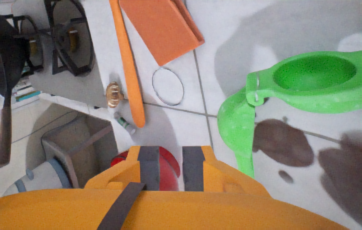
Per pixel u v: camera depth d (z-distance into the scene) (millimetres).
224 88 232
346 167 178
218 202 50
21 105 1108
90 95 539
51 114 1232
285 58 185
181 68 267
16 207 54
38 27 686
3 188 1044
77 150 976
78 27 505
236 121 170
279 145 203
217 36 225
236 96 188
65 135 1283
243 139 164
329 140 178
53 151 1031
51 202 53
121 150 413
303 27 170
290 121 192
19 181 891
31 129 1139
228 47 219
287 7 175
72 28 522
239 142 166
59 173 923
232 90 226
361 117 164
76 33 519
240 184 67
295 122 189
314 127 181
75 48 540
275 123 201
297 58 170
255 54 202
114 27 344
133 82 316
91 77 516
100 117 730
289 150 198
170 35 242
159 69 291
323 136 179
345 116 168
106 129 1112
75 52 545
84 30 488
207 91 248
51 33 607
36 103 1168
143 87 326
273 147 207
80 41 513
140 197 53
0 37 574
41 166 952
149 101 324
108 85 359
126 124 365
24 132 1110
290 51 181
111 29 351
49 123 1171
